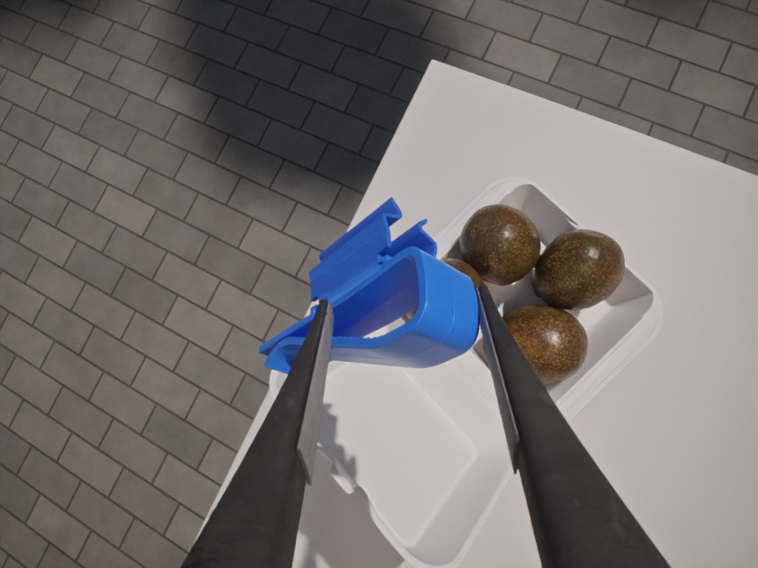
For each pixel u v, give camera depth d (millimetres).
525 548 476
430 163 553
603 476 113
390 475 392
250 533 111
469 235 445
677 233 500
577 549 99
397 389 461
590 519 103
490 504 380
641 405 480
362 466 385
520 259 430
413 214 547
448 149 552
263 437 136
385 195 555
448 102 561
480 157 545
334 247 234
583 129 532
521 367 147
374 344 176
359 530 503
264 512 116
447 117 558
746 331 475
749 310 478
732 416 466
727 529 451
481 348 510
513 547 478
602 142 526
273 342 240
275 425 139
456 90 562
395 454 409
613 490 110
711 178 503
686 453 467
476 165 544
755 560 444
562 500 108
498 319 169
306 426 141
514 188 492
